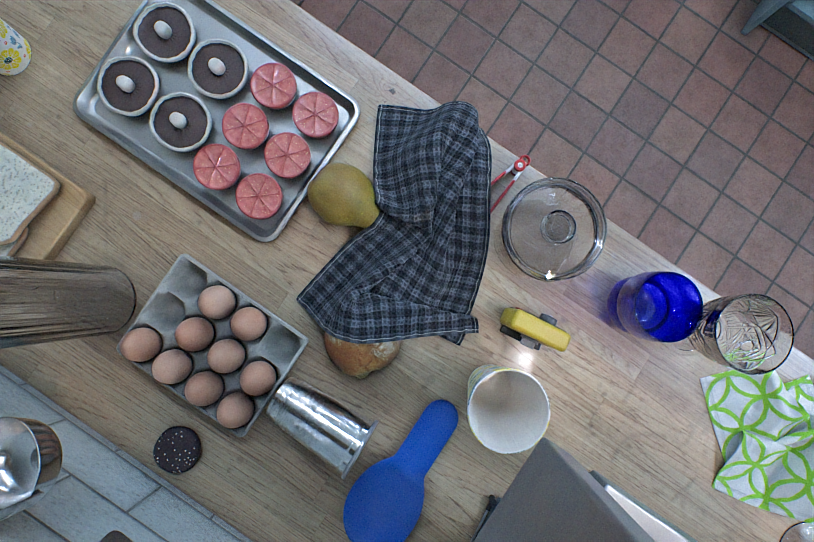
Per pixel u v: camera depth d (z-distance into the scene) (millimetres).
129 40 647
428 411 636
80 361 638
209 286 615
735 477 641
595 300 651
